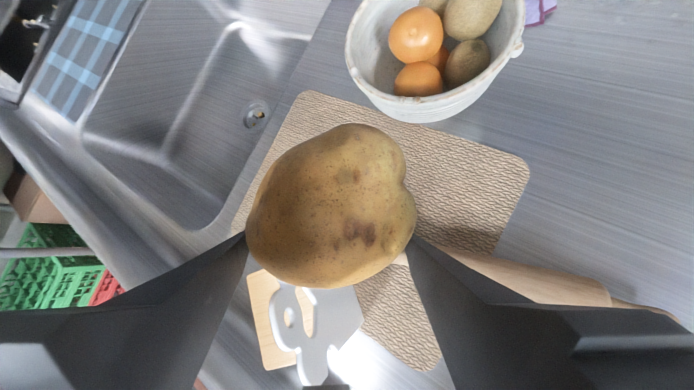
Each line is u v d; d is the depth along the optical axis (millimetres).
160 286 74
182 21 691
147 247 410
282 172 96
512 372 62
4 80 844
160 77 703
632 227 224
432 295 99
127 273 347
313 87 381
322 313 203
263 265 105
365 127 105
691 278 205
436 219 279
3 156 1288
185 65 744
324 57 385
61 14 785
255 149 396
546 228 246
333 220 87
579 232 237
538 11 284
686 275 207
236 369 273
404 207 97
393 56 312
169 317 70
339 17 390
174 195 568
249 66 751
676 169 222
